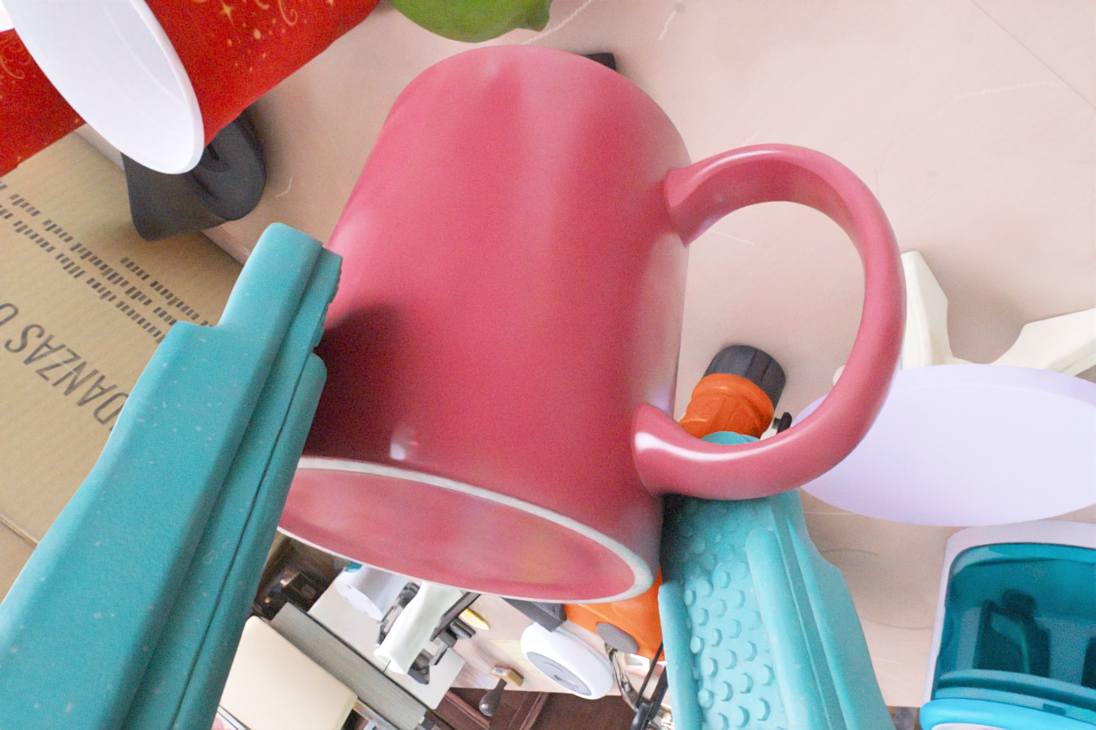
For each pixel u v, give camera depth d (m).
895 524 0.311
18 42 0.351
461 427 0.090
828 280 0.241
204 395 0.064
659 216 0.128
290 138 0.354
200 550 0.056
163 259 0.470
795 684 0.086
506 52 0.133
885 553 0.330
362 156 0.333
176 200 0.359
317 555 1.133
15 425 0.393
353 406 0.093
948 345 0.213
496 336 0.098
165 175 0.342
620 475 0.100
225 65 0.197
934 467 0.202
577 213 0.114
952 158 0.192
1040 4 0.159
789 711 0.085
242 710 0.879
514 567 0.131
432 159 0.119
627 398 0.106
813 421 0.091
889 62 0.184
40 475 0.387
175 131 0.230
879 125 0.196
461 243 0.106
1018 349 0.206
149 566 0.052
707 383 0.275
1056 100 0.170
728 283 0.266
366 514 0.118
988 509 0.202
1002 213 0.195
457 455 0.088
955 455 0.195
